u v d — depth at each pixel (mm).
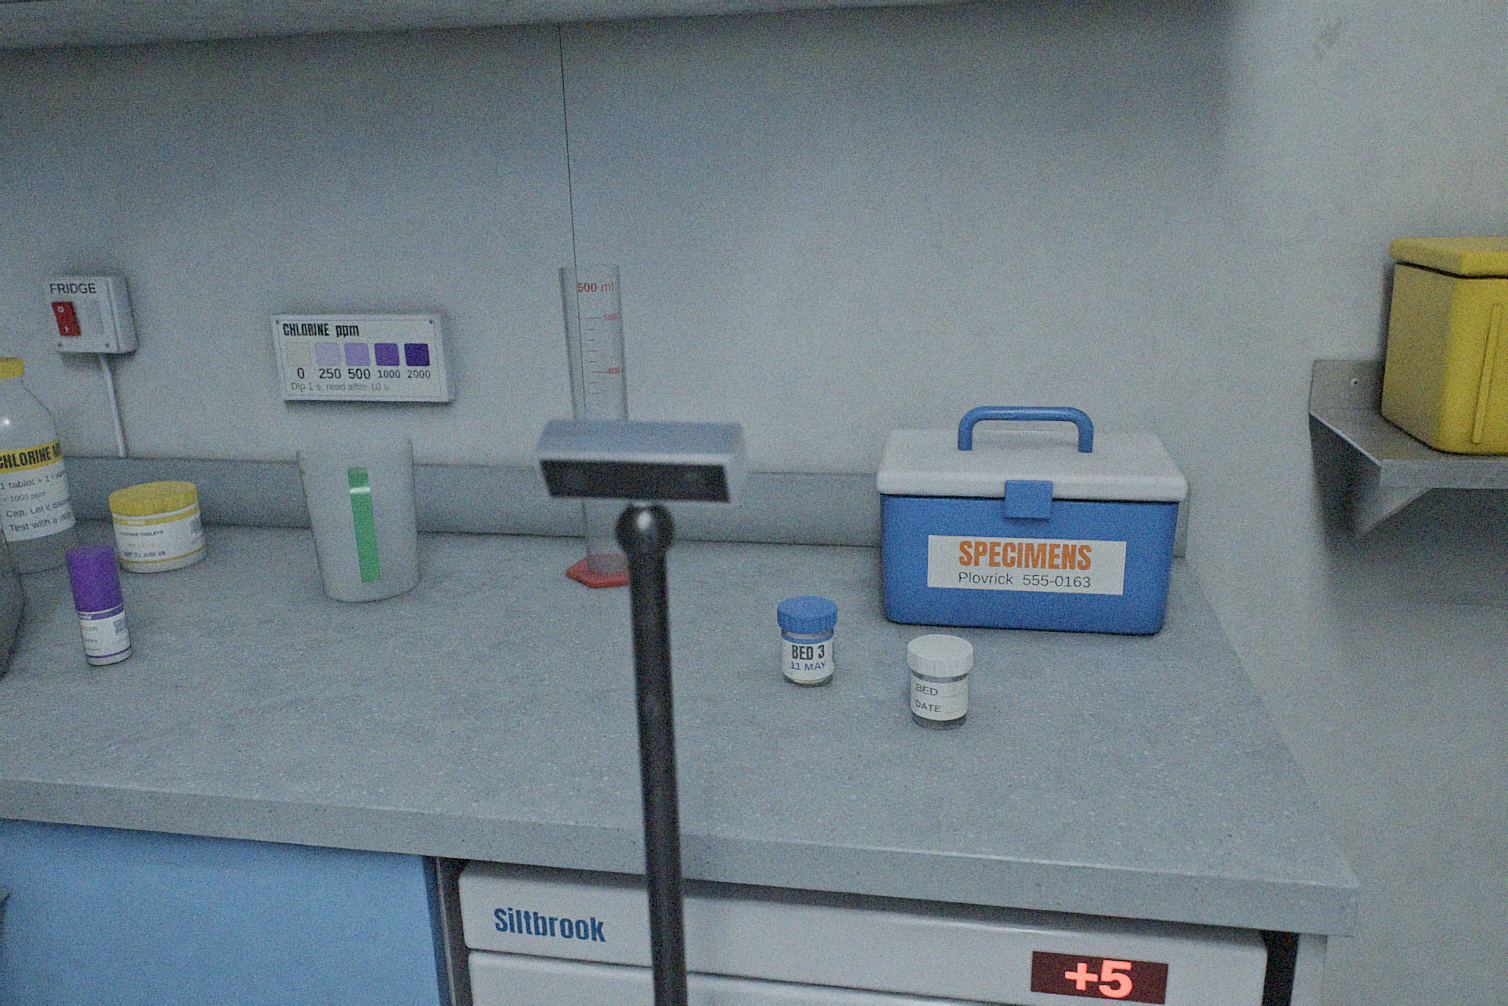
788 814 760
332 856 825
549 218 1257
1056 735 854
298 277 1329
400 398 1325
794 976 784
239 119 1288
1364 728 1256
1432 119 1079
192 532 1272
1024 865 706
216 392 1391
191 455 1422
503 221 1267
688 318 1261
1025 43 1123
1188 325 1170
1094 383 1203
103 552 998
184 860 851
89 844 863
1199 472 1210
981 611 1041
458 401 1338
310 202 1301
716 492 495
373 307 1323
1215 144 1118
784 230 1215
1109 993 743
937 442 1112
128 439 1432
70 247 1371
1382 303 1132
